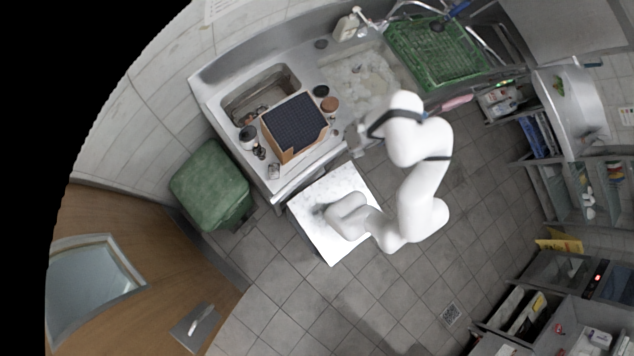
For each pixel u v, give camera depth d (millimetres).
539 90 1464
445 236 2360
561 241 3003
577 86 1604
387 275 2111
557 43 672
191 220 919
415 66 816
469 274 2681
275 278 1506
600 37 511
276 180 728
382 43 698
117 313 161
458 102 1123
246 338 1443
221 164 641
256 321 1476
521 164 2396
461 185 2286
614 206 2380
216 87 318
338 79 728
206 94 302
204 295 655
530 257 3251
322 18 366
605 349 2359
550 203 3059
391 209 1944
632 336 2180
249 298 1401
